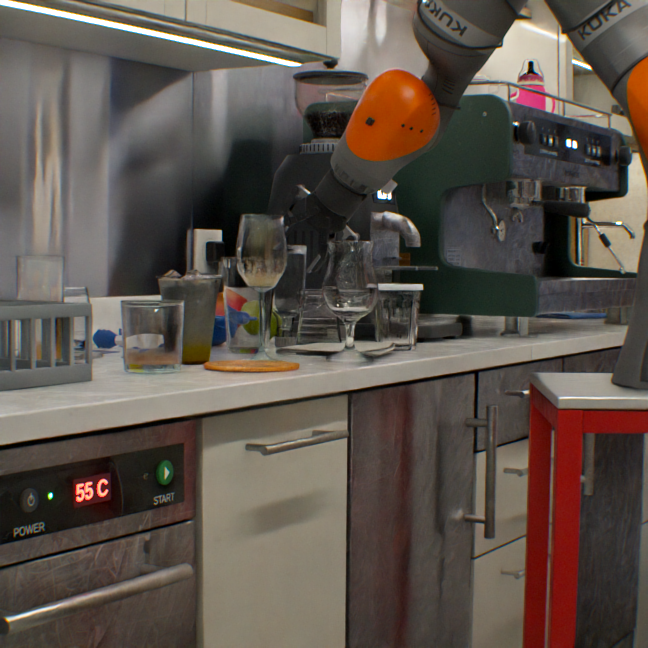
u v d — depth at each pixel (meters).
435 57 2.098
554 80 3.401
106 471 1.478
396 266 2.624
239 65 2.499
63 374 1.625
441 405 2.194
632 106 1.935
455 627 2.273
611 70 1.959
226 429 1.676
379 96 2.127
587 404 1.828
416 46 3.379
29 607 1.376
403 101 2.111
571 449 1.831
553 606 1.842
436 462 2.185
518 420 2.474
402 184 2.743
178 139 2.556
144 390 1.566
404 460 2.089
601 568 2.916
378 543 2.025
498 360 2.335
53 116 2.254
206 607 1.649
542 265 3.275
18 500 1.358
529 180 2.820
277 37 2.242
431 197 2.711
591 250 4.495
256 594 1.744
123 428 1.522
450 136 2.685
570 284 2.782
